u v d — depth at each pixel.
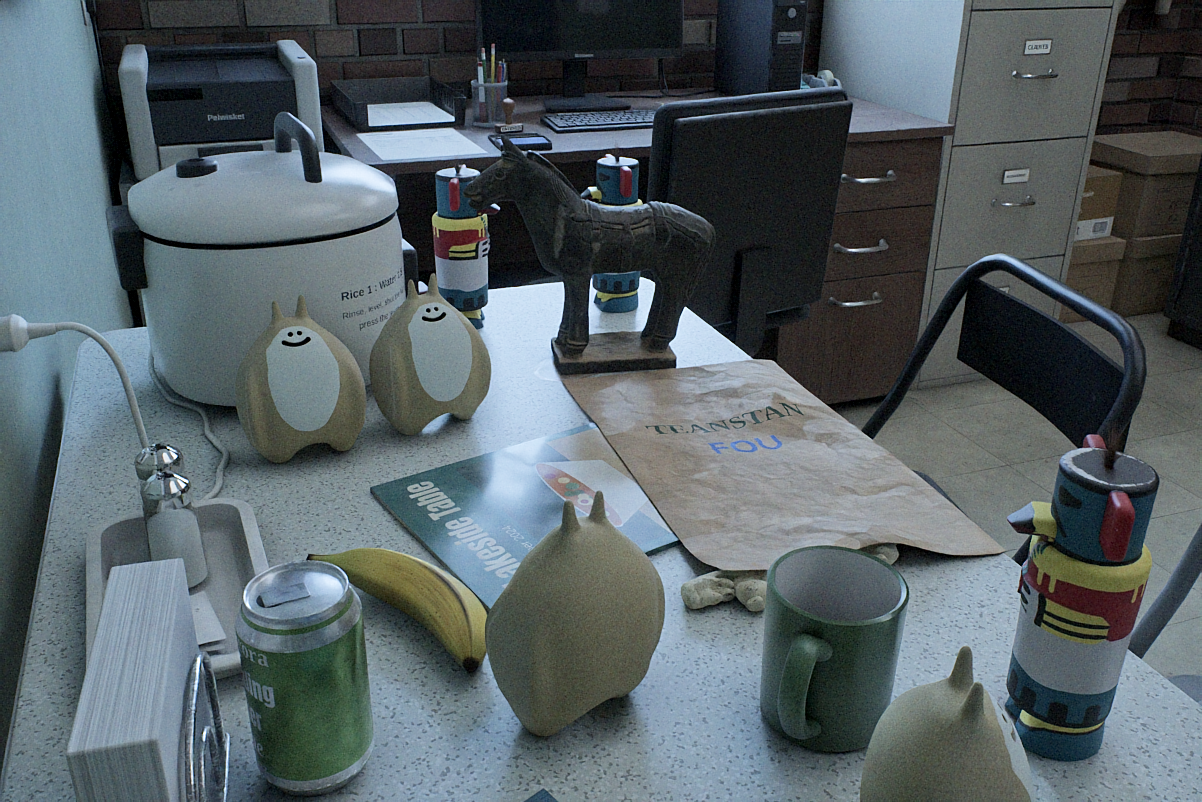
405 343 0.964
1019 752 0.483
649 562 0.649
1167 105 3.692
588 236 1.103
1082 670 0.608
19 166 1.139
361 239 1.019
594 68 2.937
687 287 1.147
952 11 2.575
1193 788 0.617
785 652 0.624
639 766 0.628
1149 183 3.330
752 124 1.863
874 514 0.886
